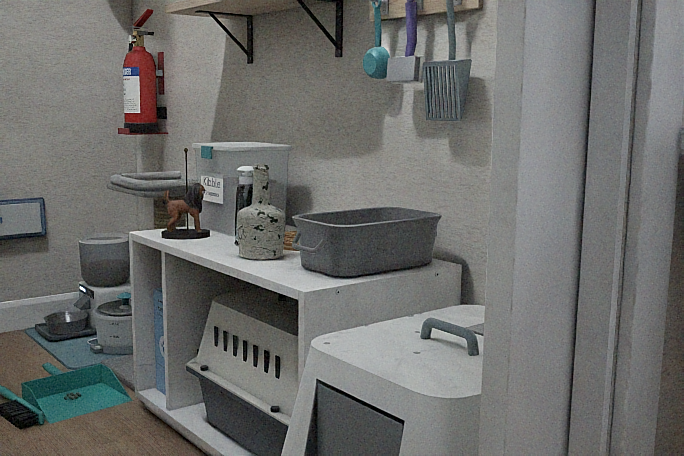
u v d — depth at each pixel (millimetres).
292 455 1124
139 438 1717
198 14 2021
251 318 1514
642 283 738
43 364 2053
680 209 798
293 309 1576
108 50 2610
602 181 731
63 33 2507
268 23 1974
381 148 1667
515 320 714
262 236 1490
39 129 2501
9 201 2444
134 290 1833
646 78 702
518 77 677
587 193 746
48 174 2539
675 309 820
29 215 2478
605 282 739
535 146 698
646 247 733
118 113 2663
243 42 2080
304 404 1114
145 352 1873
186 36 2340
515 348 720
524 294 717
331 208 1832
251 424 1520
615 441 764
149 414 1853
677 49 722
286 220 1991
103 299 2470
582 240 755
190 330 1762
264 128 2035
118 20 2618
